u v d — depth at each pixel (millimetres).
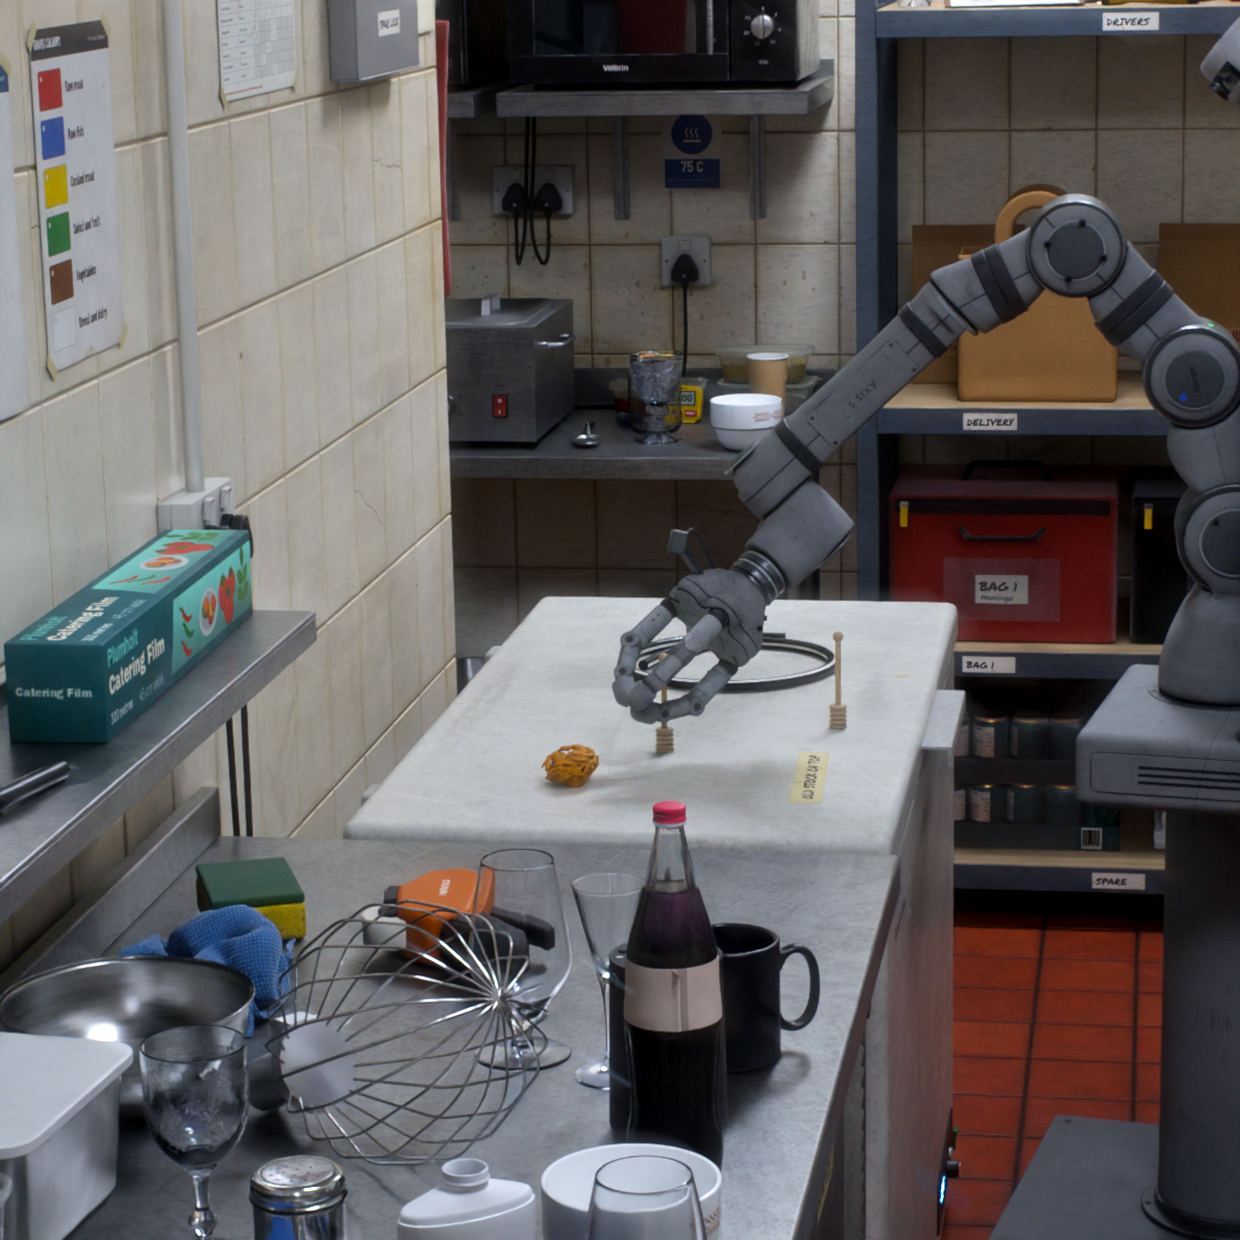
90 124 2876
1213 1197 3529
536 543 6001
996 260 3386
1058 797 5570
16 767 2486
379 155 3958
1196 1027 3500
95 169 2892
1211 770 3284
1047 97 5660
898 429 5373
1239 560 3387
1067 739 5546
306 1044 2403
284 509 3553
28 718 2553
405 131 4093
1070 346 5355
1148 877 5475
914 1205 3648
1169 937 3521
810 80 5564
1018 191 5444
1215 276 5521
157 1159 2365
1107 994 5210
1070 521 5425
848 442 5859
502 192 5824
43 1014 2526
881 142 5677
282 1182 2092
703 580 3420
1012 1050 4968
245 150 3375
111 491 2959
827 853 3085
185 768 3203
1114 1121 3876
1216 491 3390
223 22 3281
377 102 3943
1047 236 3353
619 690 3409
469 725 3633
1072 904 5676
